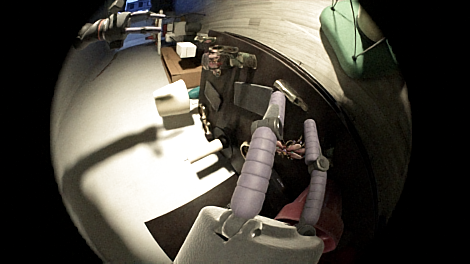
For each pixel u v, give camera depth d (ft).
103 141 1.152
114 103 1.680
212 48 0.657
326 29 0.674
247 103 0.845
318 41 1.127
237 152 1.335
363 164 0.245
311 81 0.703
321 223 0.213
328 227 0.180
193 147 1.868
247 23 2.110
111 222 0.495
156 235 0.781
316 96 0.426
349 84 1.025
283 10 1.179
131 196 0.993
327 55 1.149
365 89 0.733
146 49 4.117
